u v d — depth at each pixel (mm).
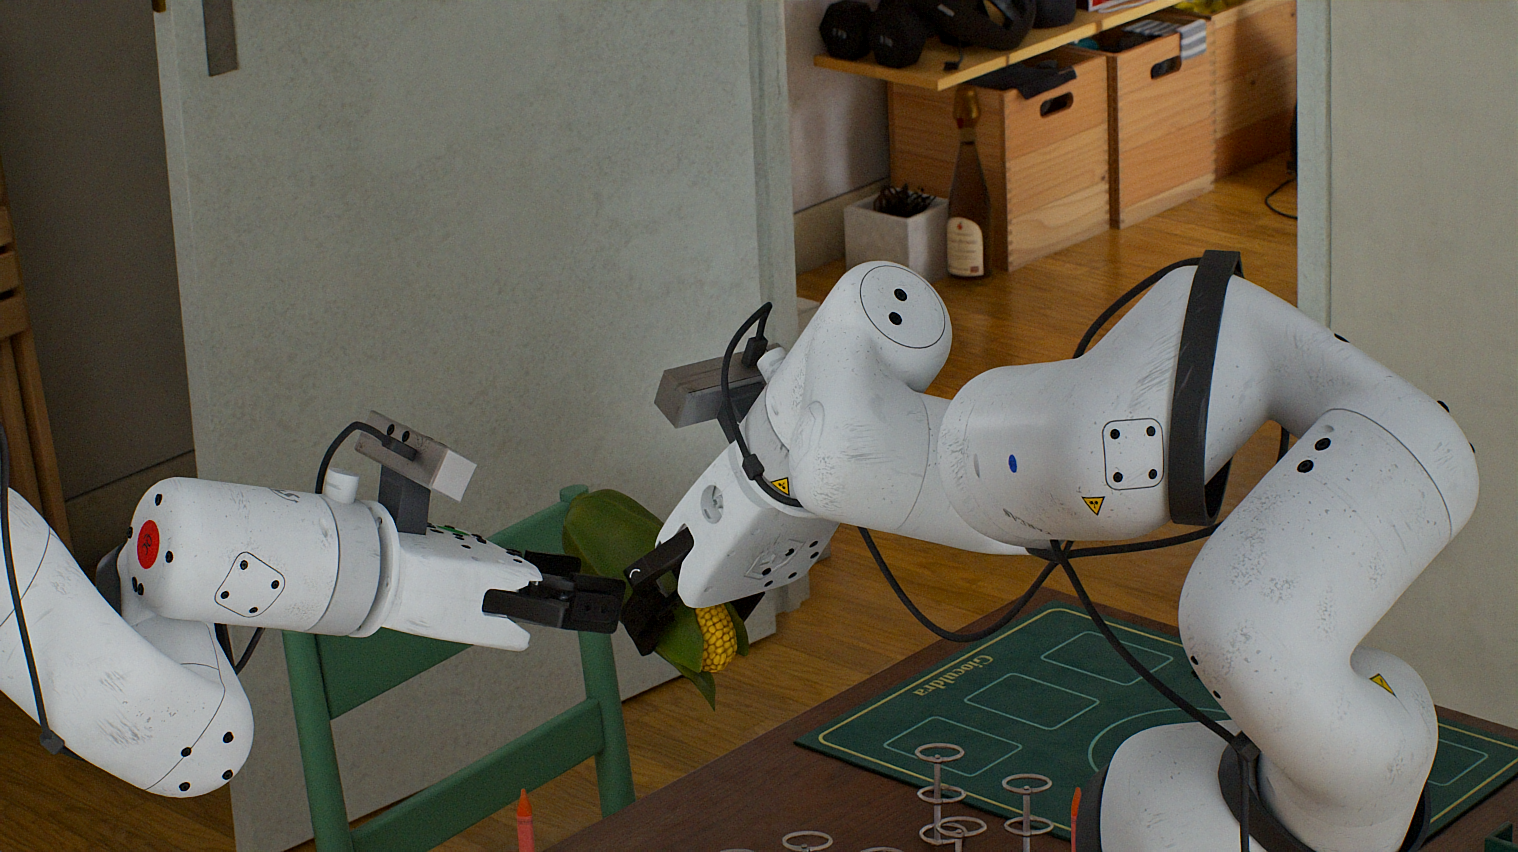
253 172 4202
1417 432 1703
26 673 1953
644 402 4718
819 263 6463
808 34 6344
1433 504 1702
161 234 5345
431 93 4364
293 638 2887
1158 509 1749
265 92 4191
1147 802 1820
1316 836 1789
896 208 6346
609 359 4659
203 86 4127
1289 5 6891
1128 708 2915
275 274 4256
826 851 2721
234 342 4234
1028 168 6370
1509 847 2471
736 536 2119
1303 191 4193
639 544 2241
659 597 2179
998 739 2876
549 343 4581
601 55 4543
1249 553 1680
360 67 4281
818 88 6391
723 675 4881
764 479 2112
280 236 4249
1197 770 1823
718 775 2850
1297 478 1700
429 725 4571
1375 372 1724
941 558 5213
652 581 2159
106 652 1956
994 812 2760
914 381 2028
